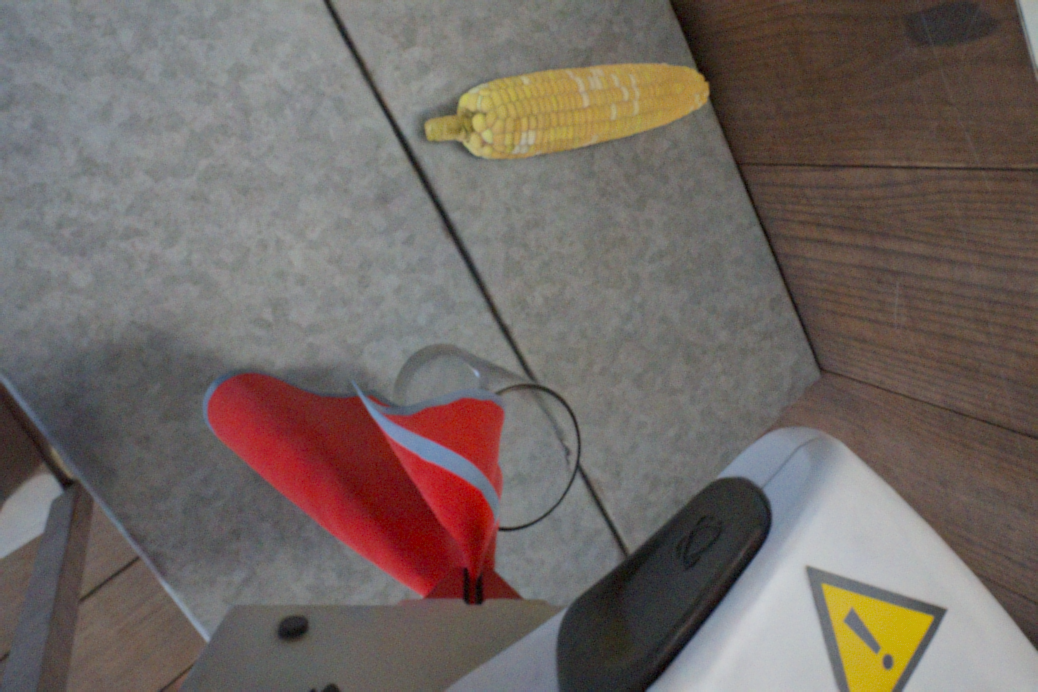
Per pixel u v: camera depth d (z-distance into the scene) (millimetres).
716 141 582
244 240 430
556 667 93
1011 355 477
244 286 431
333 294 455
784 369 630
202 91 415
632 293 555
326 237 451
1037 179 400
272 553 448
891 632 86
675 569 95
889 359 574
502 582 229
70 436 396
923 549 91
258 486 442
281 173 437
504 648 171
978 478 564
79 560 866
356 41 453
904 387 577
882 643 85
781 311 624
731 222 594
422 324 482
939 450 583
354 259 459
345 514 276
